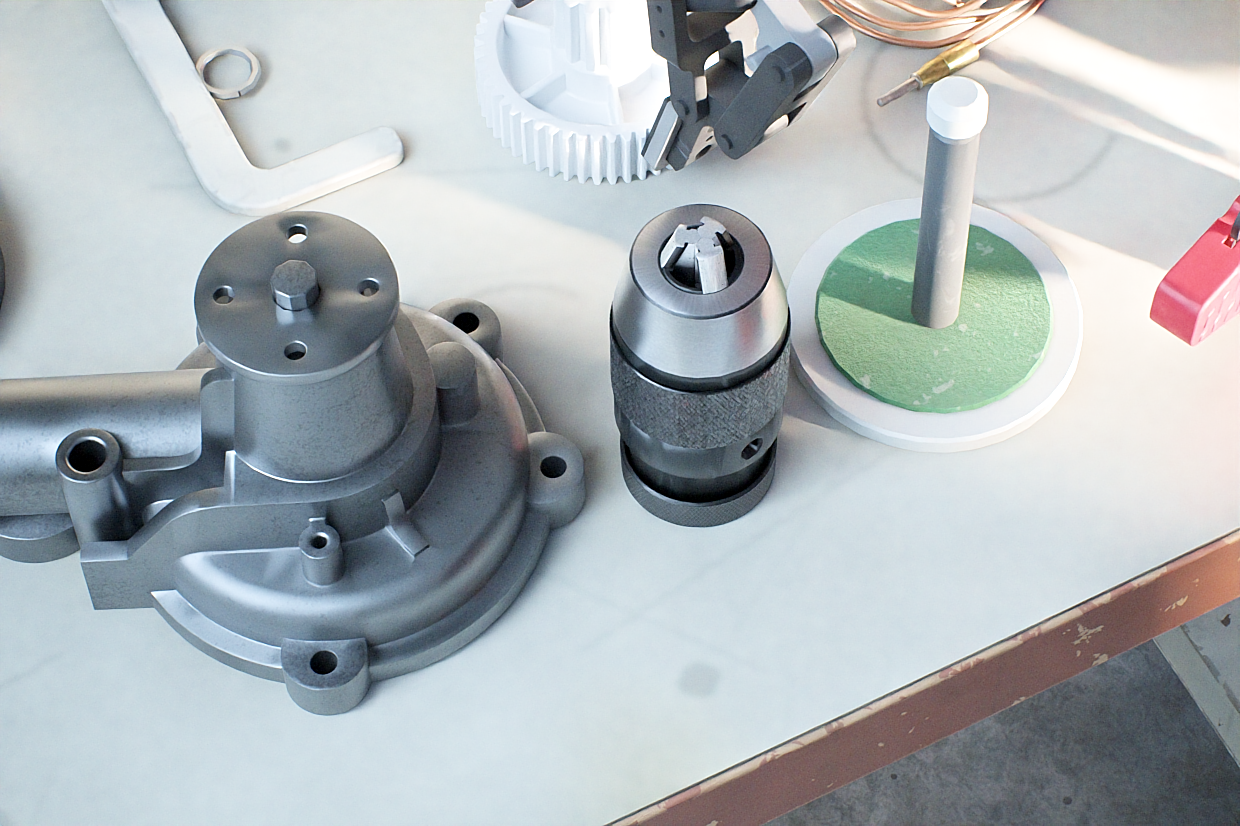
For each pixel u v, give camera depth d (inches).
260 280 34.38
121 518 36.21
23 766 35.69
